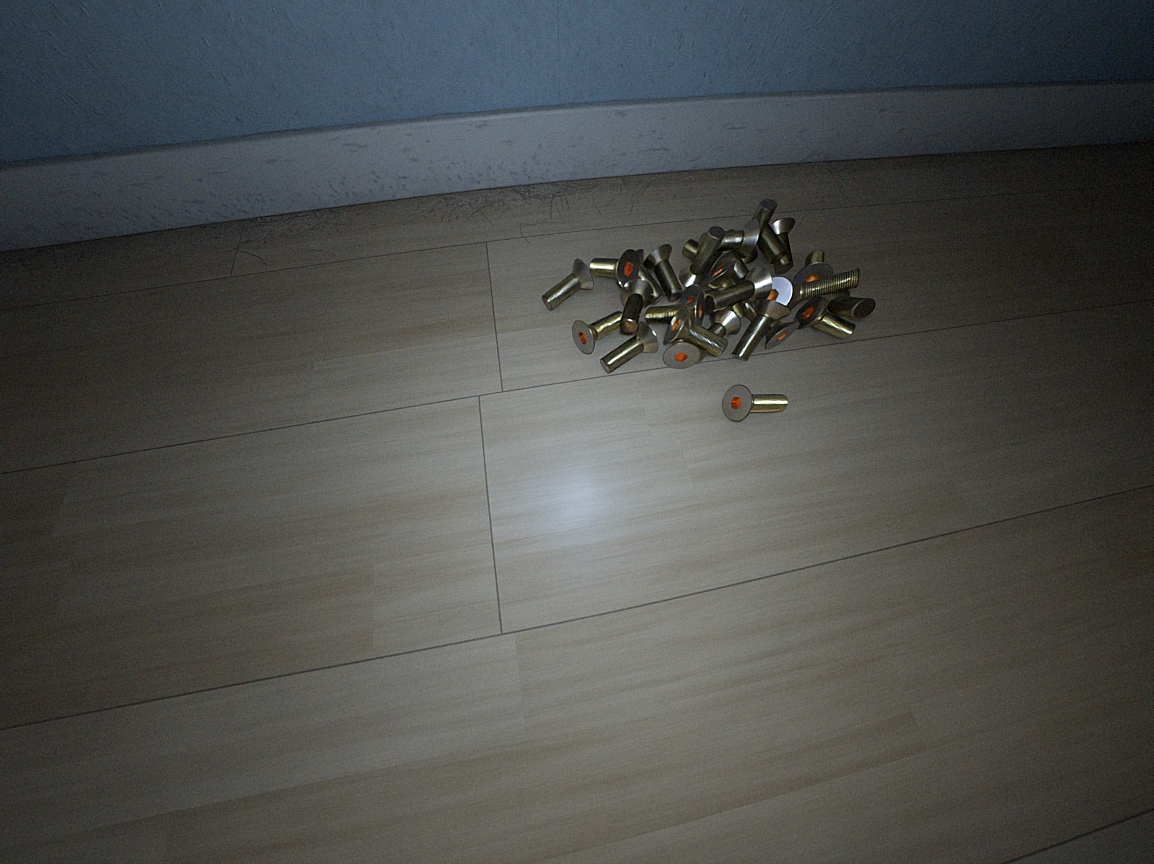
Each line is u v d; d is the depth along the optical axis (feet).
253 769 0.504
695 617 0.594
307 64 0.662
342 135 0.771
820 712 0.545
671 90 0.825
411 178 0.900
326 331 0.790
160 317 0.798
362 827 0.483
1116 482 0.698
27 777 0.492
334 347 0.775
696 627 0.588
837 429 0.728
